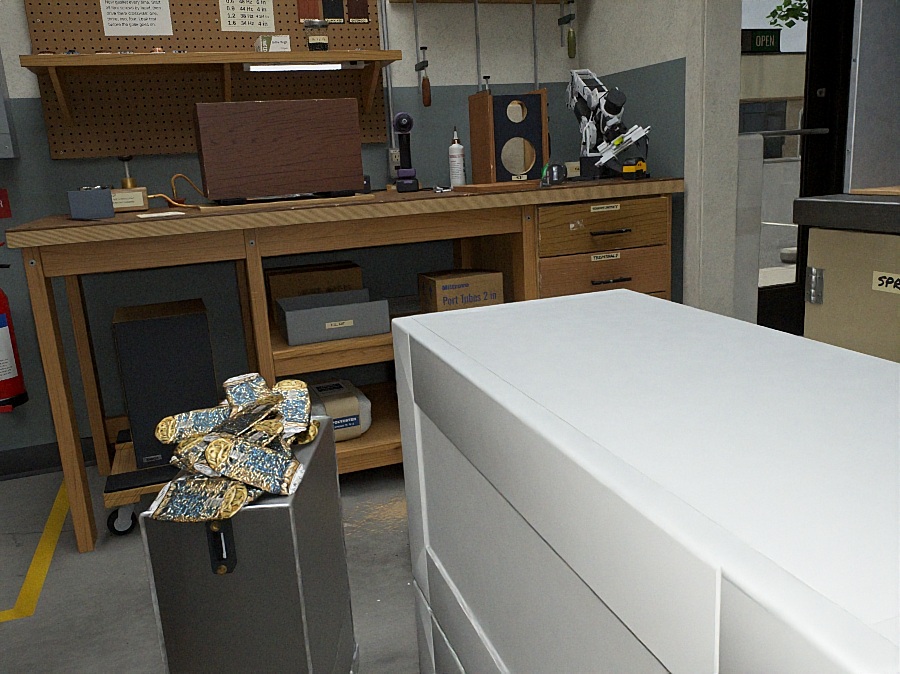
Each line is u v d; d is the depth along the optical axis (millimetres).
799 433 523
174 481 1054
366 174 2722
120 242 1880
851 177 1054
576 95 2662
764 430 533
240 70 2466
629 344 785
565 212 2230
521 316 952
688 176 2342
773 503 426
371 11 2588
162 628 1056
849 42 3366
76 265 1858
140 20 2364
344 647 1363
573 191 2220
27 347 2468
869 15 1009
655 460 494
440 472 876
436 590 947
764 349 734
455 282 2273
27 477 2531
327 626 1216
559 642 596
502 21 2775
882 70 1034
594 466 492
